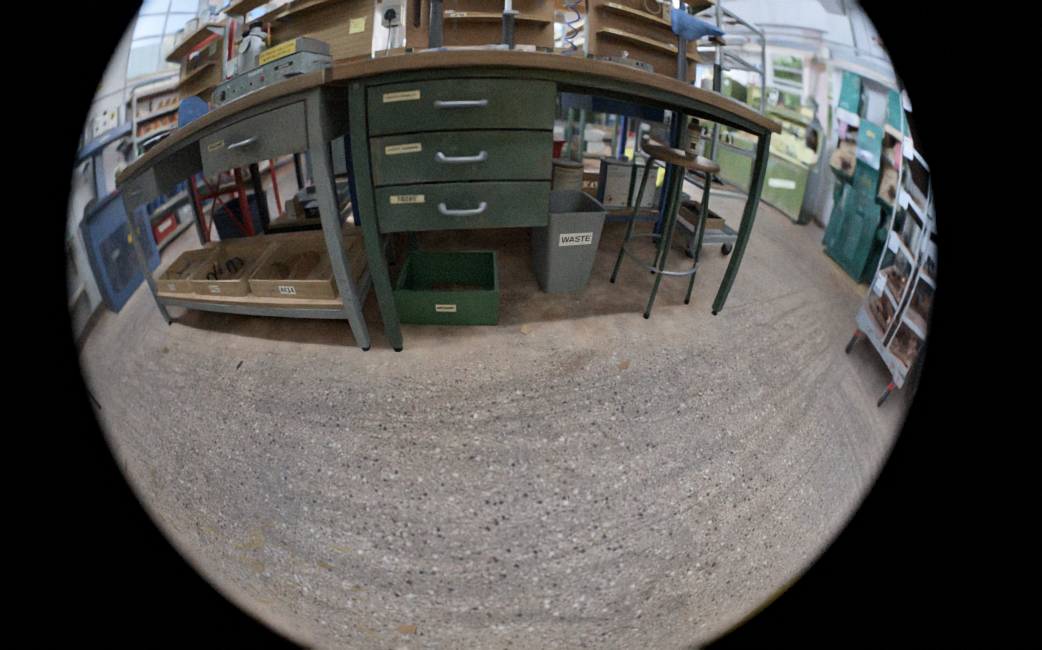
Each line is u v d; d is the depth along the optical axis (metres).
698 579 0.233
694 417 0.694
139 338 0.614
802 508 0.230
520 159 0.704
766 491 0.374
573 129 3.628
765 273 1.399
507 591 0.322
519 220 0.781
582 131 2.992
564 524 0.477
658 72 1.168
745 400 0.695
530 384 0.866
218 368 0.719
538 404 0.801
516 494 0.558
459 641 0.180
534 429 0.727
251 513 0.329
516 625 0.231
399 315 1.056
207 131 0.504
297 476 0.497
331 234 0.728
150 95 0.879
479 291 1.020
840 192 1.399
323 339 0.968
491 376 0.892
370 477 0.558
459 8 0.911
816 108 1.654
